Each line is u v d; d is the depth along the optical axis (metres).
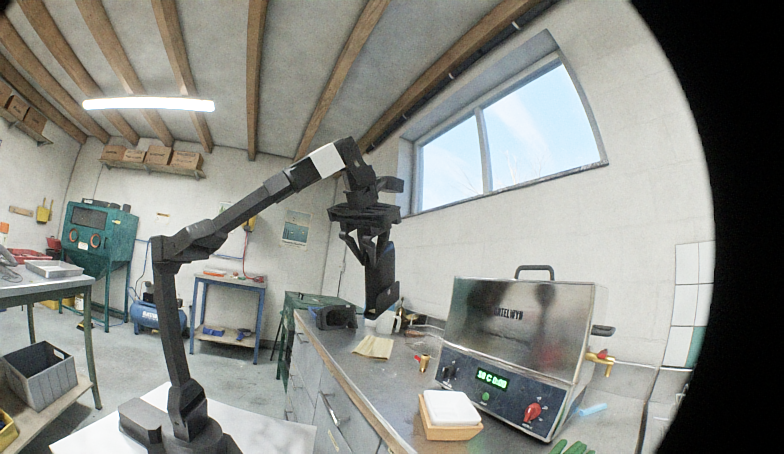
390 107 1.767
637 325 0.187
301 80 1.606
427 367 0.580
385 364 0.639
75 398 0.619
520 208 0.698
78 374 0.811
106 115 1.707
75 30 0.562
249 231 2.914
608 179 0.325
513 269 0.703
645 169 0.175
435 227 1.212
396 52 1.169
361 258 0.456
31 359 0.521
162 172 2.694
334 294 2.635
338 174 3.135
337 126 2.233
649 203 0.177
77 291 0.798
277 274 3.021
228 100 1.912
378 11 0.780
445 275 1.079
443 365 0.470
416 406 0.392
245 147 2.937
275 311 2.986
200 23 0.972
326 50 1.260
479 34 0.735
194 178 2.809
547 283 0.275
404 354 0.743
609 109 0.259
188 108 1.673
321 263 3.170
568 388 0.177
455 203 1.062
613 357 0.157
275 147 2.873
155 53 1.165
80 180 2.307
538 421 0.201
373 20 0.847
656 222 0.154
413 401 0.415
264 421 0.520
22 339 0.815
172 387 0.316
